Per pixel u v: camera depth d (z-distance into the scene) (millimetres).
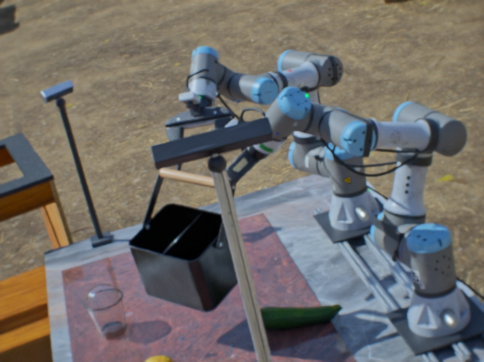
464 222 3977
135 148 5652
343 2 7773
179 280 2044
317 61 2354
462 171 4428
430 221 4043
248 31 7551
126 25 8694
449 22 6669
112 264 2621
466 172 4409
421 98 5408
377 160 4753
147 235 2143
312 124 1864
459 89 5413
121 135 5919
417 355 1904
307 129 1870
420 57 6082
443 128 1857
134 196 4994
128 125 6065
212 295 2046
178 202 4804
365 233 2428
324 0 7977
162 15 8744
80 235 4691
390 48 6384
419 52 6180
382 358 1961
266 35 7328
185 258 2109
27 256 4596
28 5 10859
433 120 1865
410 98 5444
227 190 1404
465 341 1946
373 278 2225
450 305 1928
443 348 1942
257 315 1485
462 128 1872
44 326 3035
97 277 2568
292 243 2518
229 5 8531
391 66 6030
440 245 1888
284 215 2680
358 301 2187
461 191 4244
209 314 2271
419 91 5518
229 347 2122
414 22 6840
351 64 6238
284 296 2274
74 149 2663
